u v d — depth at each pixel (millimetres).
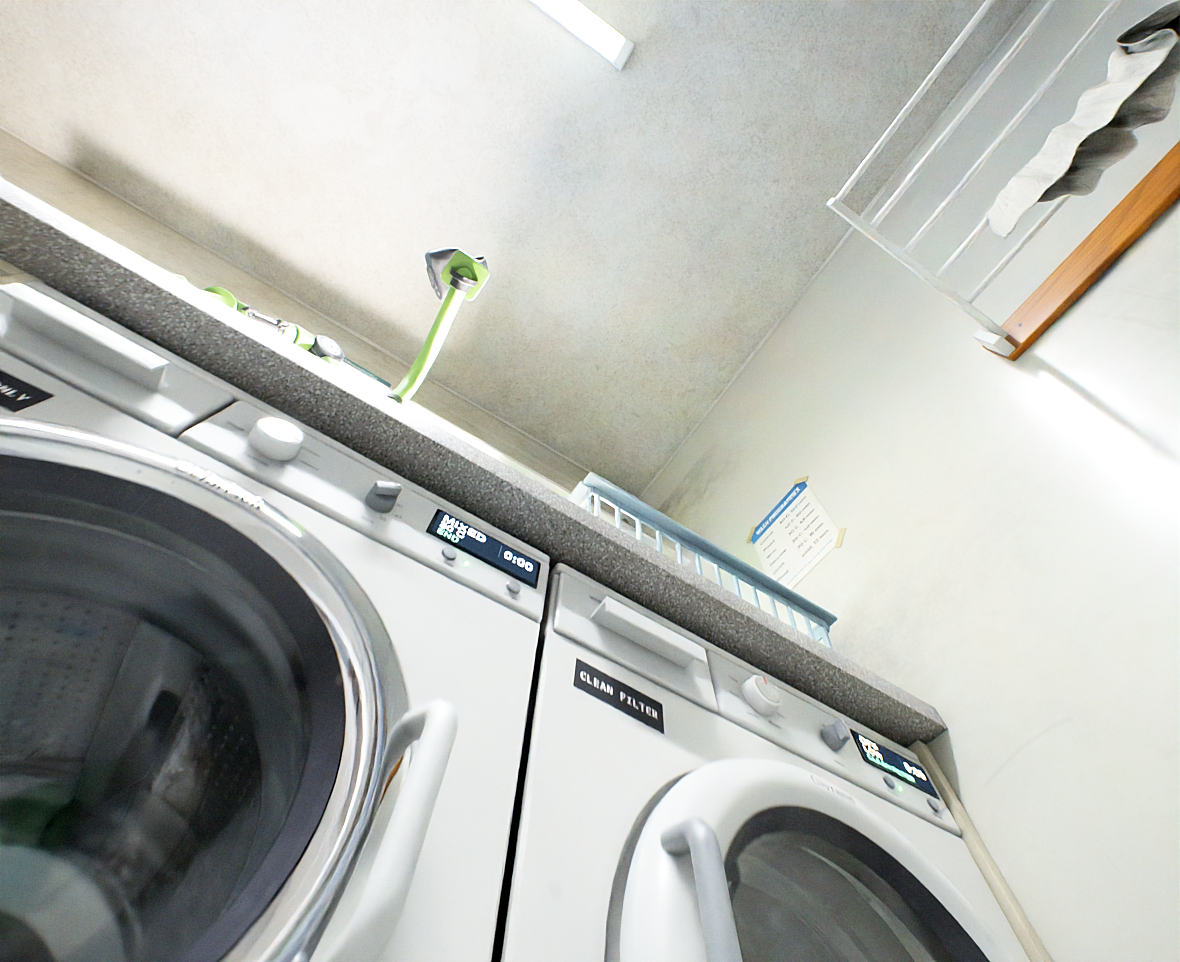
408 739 373
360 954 242
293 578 426
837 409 1567
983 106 1737
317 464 603
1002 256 1304
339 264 2204
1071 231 1161
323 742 355
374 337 2321
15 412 455
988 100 1729
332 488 587
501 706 494
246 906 275
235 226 2157
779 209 2081
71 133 2040
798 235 2116
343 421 672
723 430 2173
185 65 1944
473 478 699
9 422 388
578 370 2355
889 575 1107
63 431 406
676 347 2304
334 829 308
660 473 2533
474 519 687
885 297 1654
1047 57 1571
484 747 453
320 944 266
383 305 2265
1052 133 973
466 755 439
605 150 2017
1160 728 649
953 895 554
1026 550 895
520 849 407
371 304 2265
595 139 2003
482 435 2242
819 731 741
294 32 1897
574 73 1923
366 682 385
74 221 619
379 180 2077
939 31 1848
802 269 2165
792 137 1984
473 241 2156
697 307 2235
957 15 1829
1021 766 748
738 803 491
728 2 1831
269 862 296
